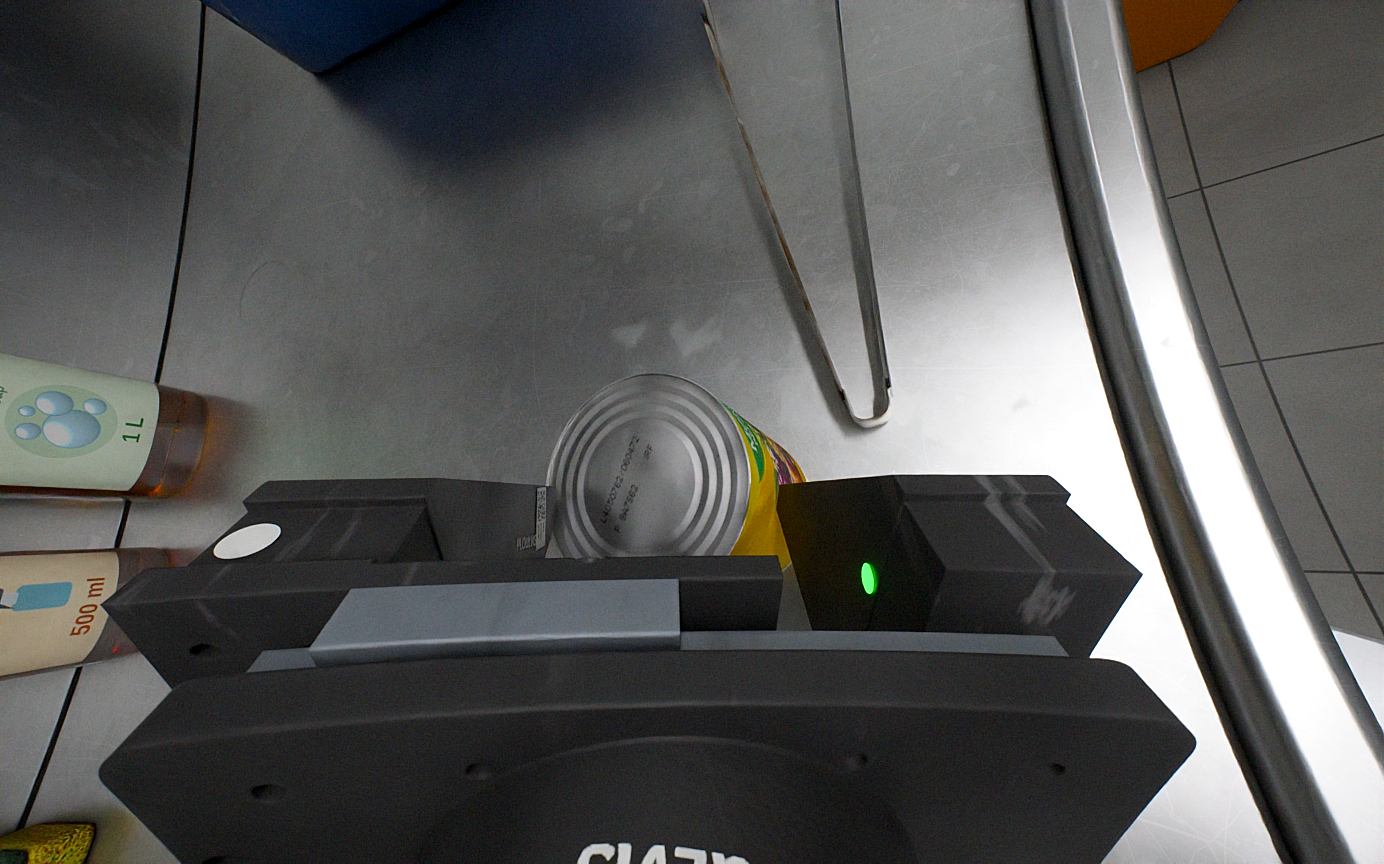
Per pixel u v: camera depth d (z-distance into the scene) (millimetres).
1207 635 184
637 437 175
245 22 457
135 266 508
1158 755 58
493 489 115
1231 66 978
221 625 68
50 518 443
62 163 487
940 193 253
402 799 60
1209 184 950
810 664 57
